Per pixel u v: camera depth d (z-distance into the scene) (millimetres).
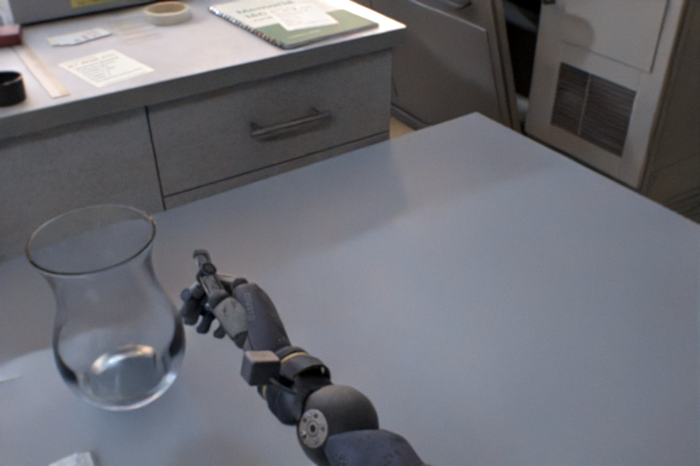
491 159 1257
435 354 853
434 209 1123
